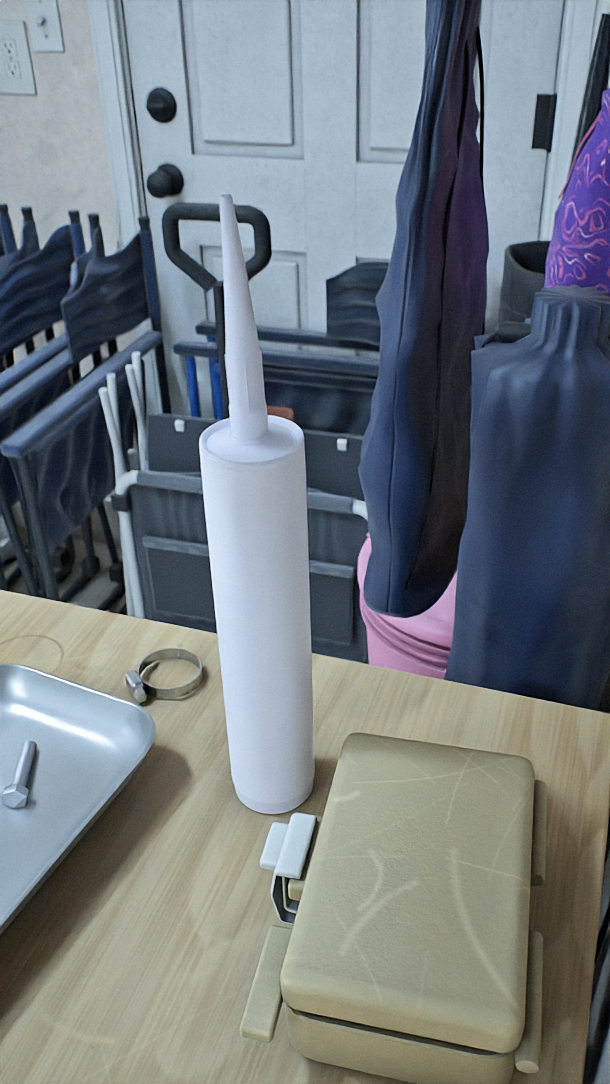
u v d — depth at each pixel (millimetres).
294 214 1890
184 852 511
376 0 1639
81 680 630
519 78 1628
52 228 2085
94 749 559
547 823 521
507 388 606
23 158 2017
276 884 457
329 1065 414
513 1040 370
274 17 1708
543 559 658
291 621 459
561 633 683
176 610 1783
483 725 585
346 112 1753
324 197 1852
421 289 757
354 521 1574
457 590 720
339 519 1581
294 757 510
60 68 1884
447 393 877
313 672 630
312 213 1877
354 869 427
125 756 550
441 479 865
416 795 462
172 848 514
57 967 457
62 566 2376
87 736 567
